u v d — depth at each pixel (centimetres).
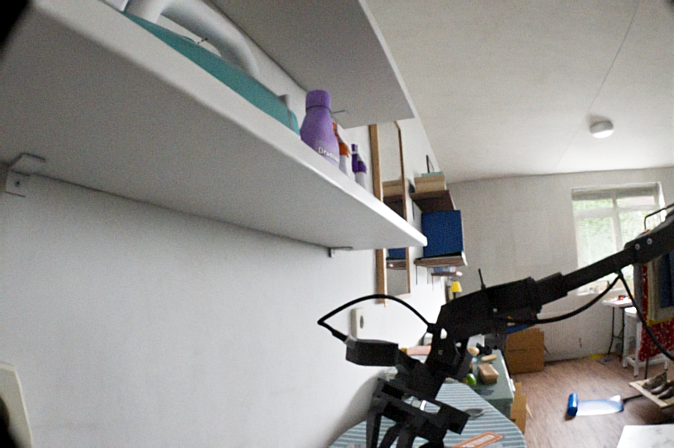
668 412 149.9
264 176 29.0
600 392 239.1
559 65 185.1
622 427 161.4
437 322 40.6
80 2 8.2
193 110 16.8
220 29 28.0
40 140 16.0
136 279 33.1
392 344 35.6
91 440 22.7
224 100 17.8
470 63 196.9
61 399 21.1
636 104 212.8
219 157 23.9
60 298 23.5
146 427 30.0
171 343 36.6
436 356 38.0
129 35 11.1
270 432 52.6
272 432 53.1
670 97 186.7
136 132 18.2
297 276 68.3
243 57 31.9
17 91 10.4
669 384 157.8
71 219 25.6
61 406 20.8
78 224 26.4
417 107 259.4
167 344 36.0
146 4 18.7
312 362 70.4
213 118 18.0
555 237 411.8
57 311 23.0
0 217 17.8
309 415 66.2
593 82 196.7
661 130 248.7
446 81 220.4
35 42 8.0
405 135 201.7
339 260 89.5
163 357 35.0
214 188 31.5
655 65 154.6
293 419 60.2
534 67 192.5
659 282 174.0
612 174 389.5
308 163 27.6
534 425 212.2
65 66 10.3
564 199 412.5
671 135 254.4
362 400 96.7
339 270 88.9
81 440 21.6
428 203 209.0
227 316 47.4
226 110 18.0
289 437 57.8
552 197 418.8
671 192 349.7
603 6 120.7
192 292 41.4
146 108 15.7
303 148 26.9
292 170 27.9
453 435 56.4
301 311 68.4
